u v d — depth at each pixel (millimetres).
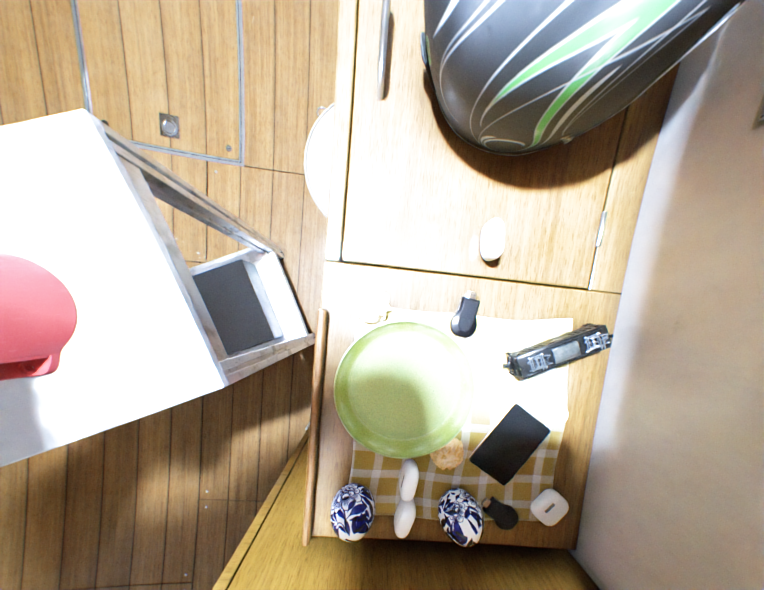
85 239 407
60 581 1241
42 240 405
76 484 1198
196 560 1269
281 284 1020
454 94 320
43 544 1219
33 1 1013
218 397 1191
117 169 400
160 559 1258
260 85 1067
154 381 435
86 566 1241
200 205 590
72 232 405
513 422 462
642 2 222
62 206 401
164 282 419
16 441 434
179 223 1104
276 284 1008
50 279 403
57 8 1017
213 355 445
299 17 1052
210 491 1236
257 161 1095
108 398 434
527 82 268
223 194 1101
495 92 286
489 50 260
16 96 1037
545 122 308
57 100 1043
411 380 447
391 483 470
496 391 463
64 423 434
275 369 1192
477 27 254
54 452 1178
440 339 433
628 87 283
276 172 1103
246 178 1099
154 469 1210
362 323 436
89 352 425
